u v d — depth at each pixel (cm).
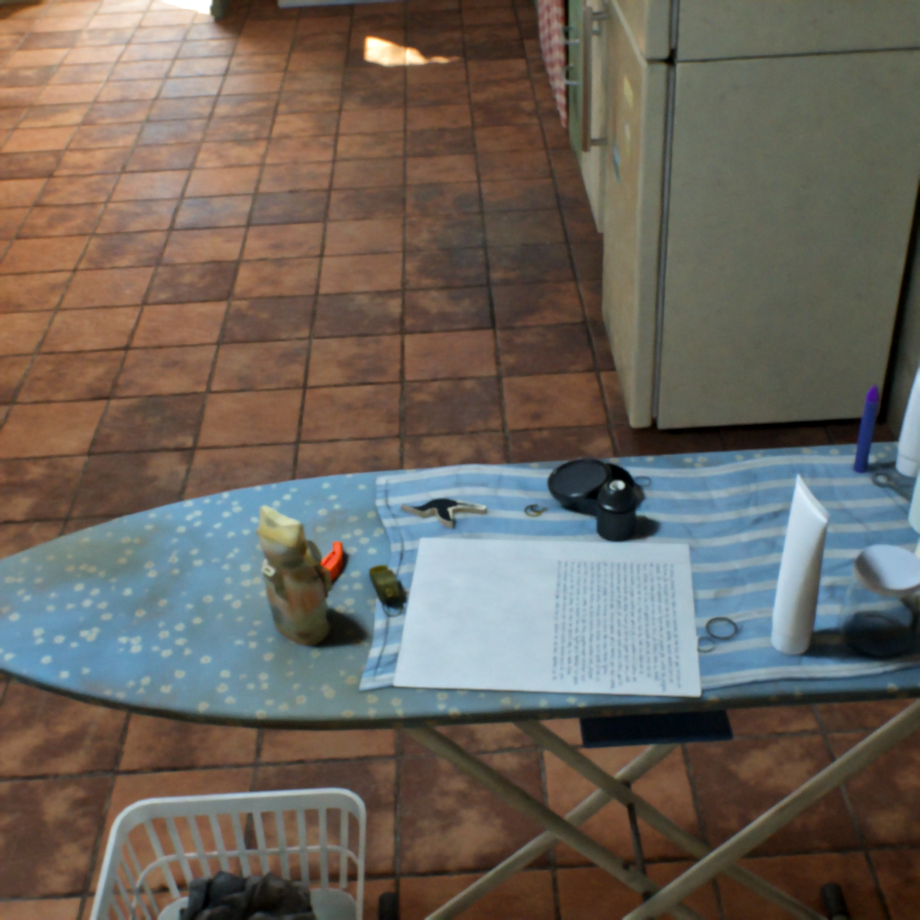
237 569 130.8
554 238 387.3
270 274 376.2
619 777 162.7
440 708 113.8
